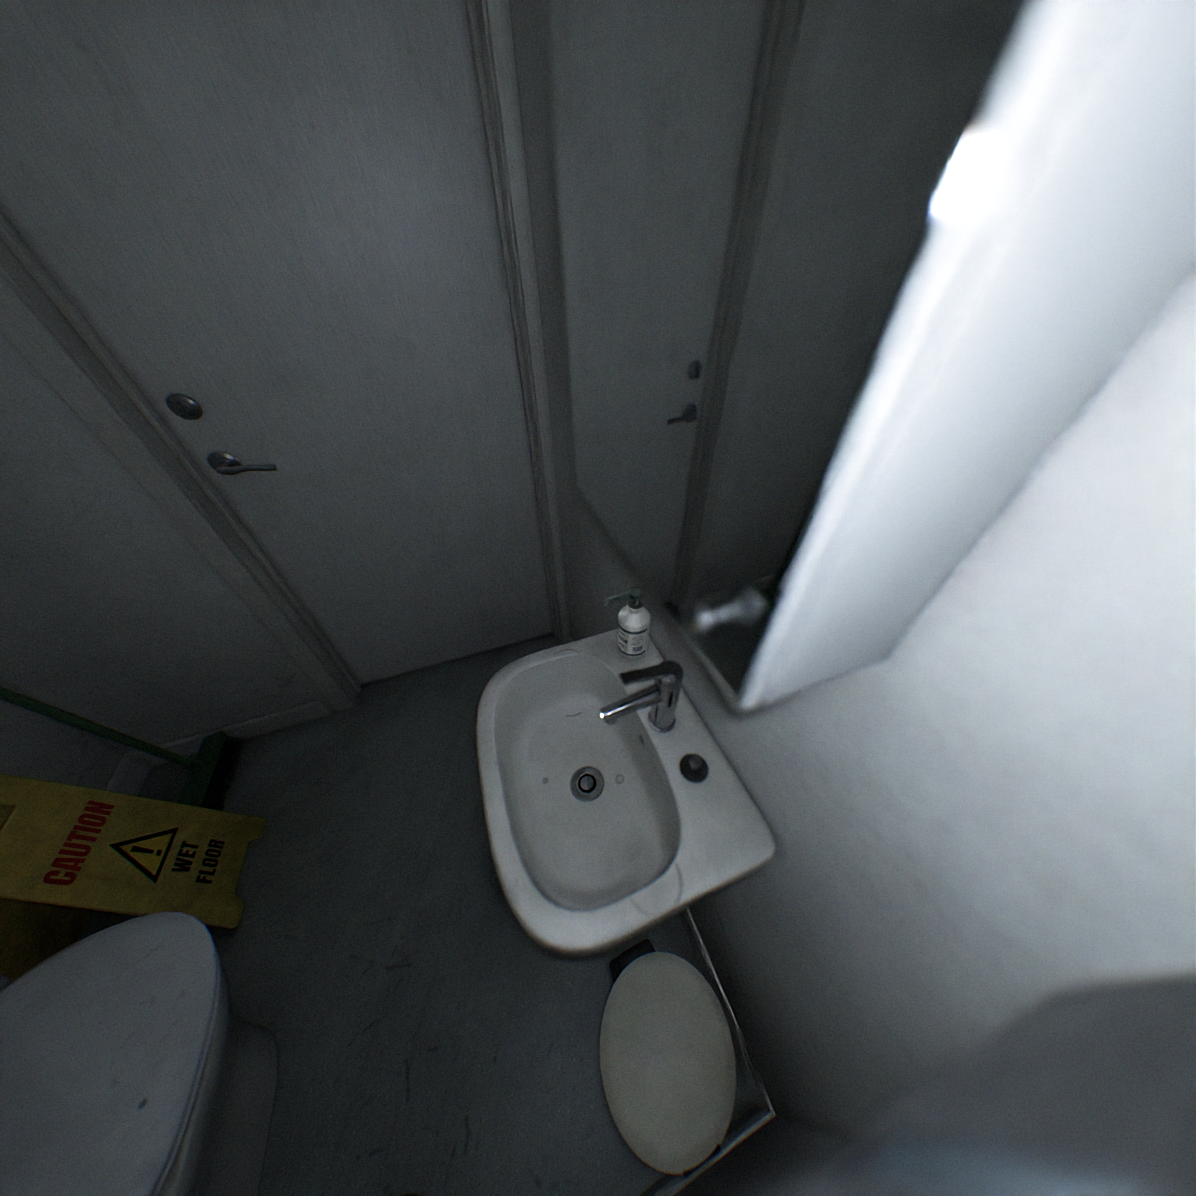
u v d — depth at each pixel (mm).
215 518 1149
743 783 659
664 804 692
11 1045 737
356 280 1012
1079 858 273
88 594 1147
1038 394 196
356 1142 940
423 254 1025
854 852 459
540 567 1748
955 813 339
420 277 1047
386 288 1038
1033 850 295
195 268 924
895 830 399
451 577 1617
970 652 296
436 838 1354
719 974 1029
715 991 1051
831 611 260
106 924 1221
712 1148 705
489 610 1795
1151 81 126
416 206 975
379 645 1700
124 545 1104
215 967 805
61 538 1055
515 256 1010
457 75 891
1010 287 152
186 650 1332
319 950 1162
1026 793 289
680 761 673
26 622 1143
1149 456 206
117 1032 741
